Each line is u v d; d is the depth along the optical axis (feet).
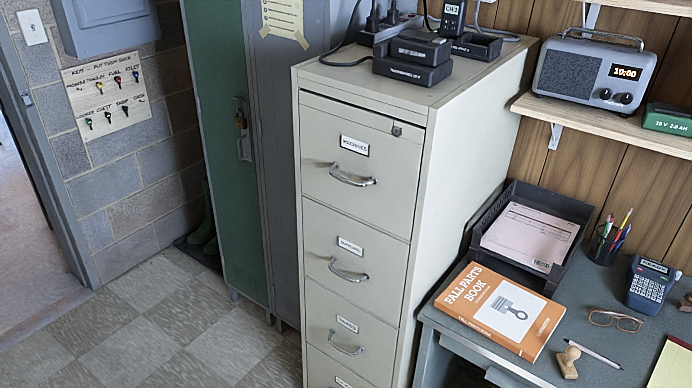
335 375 5.297
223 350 6.645
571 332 3.972
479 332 3.950
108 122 6.671
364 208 3.828
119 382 6.197
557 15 4.284
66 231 6.952
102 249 7.391
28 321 6.966
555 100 4.207
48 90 5.923
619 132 3.703
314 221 4.295
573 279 4.498
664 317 4.131
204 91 5.407
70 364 6.404
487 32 4.541
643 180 4.463
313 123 3.749
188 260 8.156
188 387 6.159
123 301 7.353
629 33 4.017
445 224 4.040
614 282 4.477
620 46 3.861
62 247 7.475
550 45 3.959
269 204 5.623
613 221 4.804
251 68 4.766
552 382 3.574
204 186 8.196
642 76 3.689
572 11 4.199
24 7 5.406
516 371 3.724
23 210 9.225
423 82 3.297
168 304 7.322
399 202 3.571
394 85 3.348
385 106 3.257
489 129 4.103
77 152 6.505
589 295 4.329
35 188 8.295
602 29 4.122
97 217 7.108
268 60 4.570
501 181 5.167
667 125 3.665
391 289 4.071
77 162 6.555
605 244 4.540
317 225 4.295
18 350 6.569
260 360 6.523
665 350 3.809
